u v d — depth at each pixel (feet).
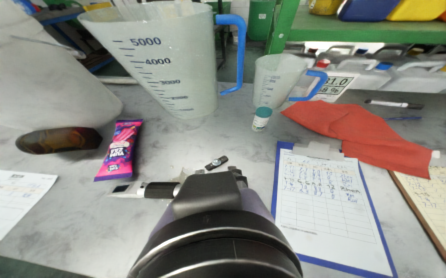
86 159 0.937
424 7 1.009
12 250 0.633
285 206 0.713
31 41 0.624
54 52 0.762
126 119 1.185
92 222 0.697
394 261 0.579
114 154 0.840
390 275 0.545
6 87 0.654
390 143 0.894
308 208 0.704
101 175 0.784
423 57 1.882
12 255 0.622
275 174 0.827
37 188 0.814
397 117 1.121
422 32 0.965
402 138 0.976
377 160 0.868
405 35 0.994
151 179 0.835
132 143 0.945
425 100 1.251
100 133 1.088
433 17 1.054
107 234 0.663
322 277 0.554
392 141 0.897
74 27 6.880
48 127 0.912
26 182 0.840
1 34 0.575
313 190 0.760
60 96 0.820
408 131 1.025
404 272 0.557
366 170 0.838
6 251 0.631
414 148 0.857
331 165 0.853
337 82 1.080
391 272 0.551
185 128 1.100
